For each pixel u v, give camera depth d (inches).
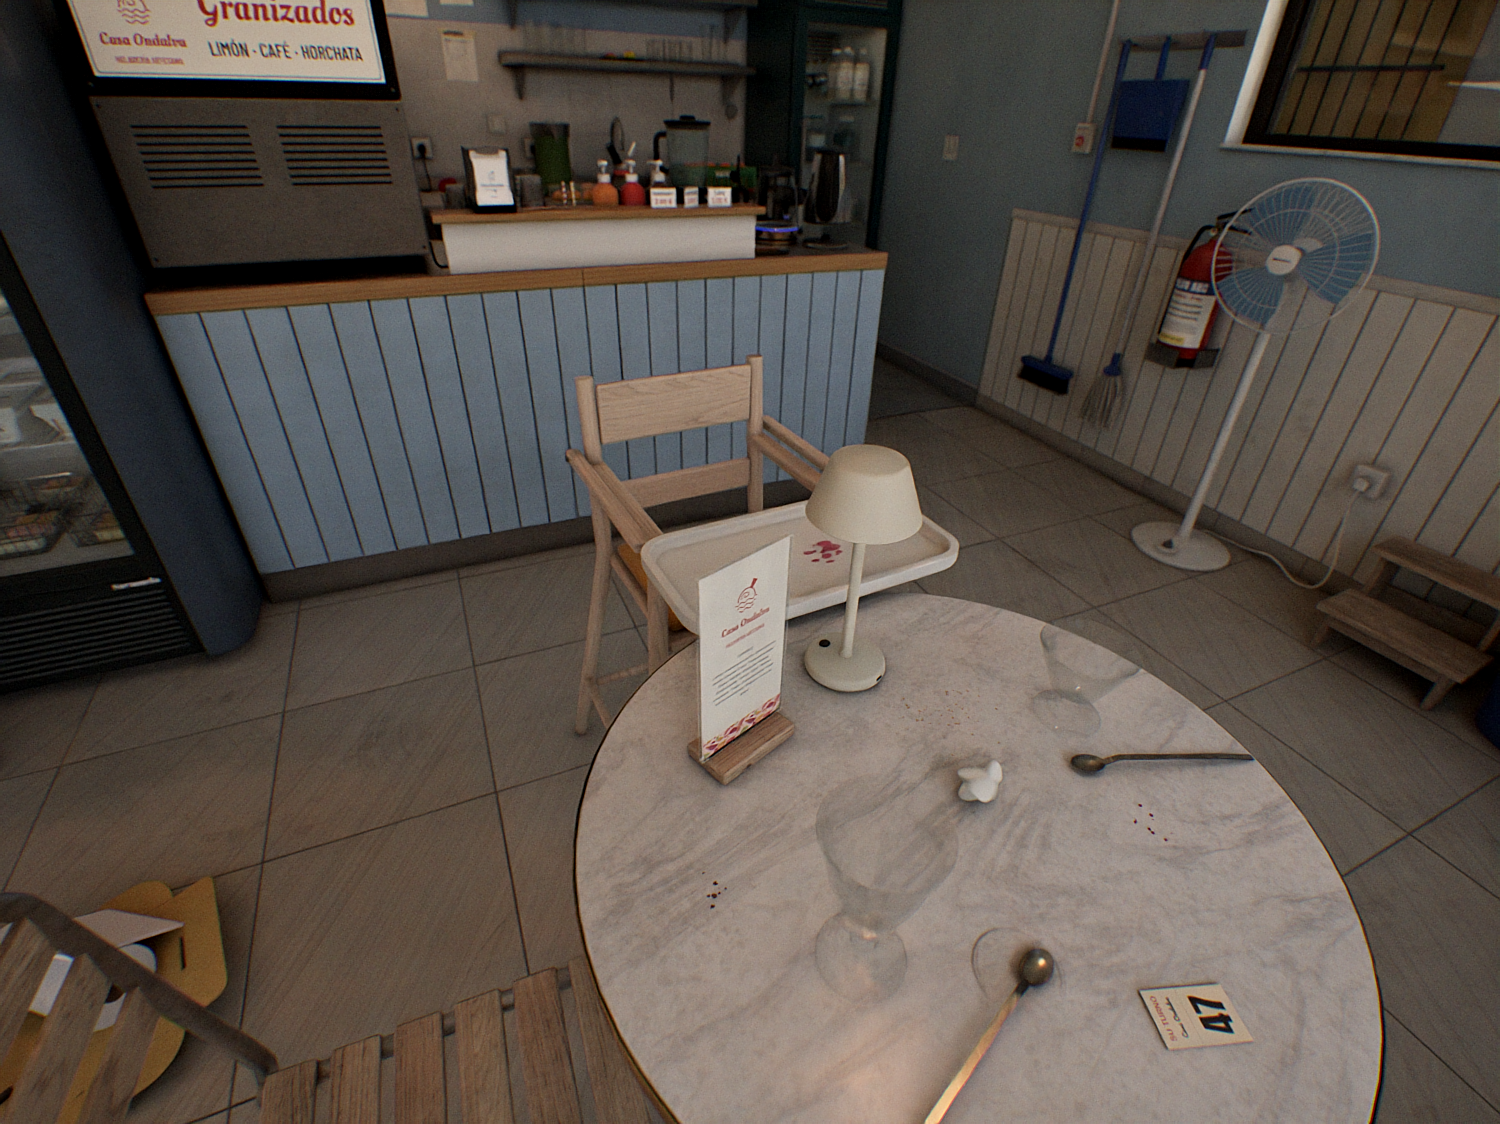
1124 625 84.35
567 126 139.26
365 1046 29.71
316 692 70.82
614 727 29.21
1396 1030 46.61
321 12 60.33
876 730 29.50
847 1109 18.14
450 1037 44.95
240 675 72.53
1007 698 31.35
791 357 94.99
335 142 65.21
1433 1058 45.17
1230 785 27.50
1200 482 94.78
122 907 50.08
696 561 38.64
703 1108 18.07
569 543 95.44
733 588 23.91
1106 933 22.32
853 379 100.95
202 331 66.82
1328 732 70.17
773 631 26.66
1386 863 57.56
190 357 67.44
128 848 55.35
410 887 53.54
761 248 90.75
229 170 63.02
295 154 64.43
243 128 61.99
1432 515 79.59
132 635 68.94
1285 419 92.10
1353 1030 19.97
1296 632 84.08
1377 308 80.44
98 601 66.15
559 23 139.14
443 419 80.26
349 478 79.17
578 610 83.73
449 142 141.33
